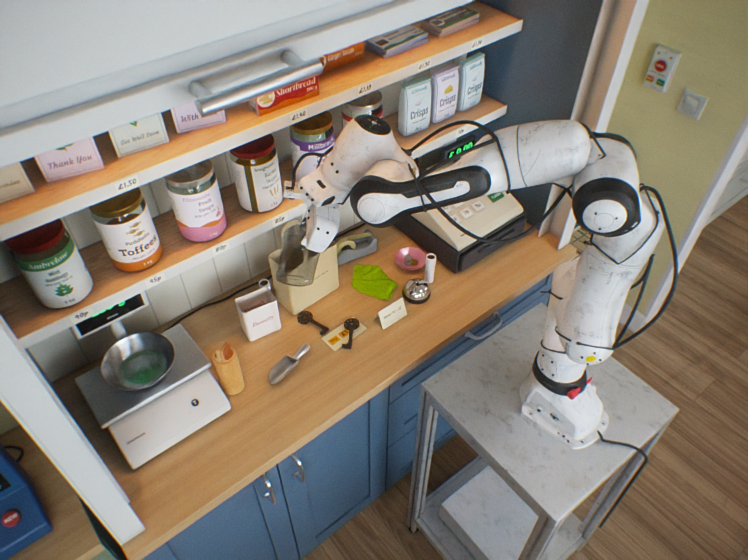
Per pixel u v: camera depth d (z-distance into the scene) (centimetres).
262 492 158.6
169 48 64.7
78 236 138.0
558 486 136.5
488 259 190.4
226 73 79.5
